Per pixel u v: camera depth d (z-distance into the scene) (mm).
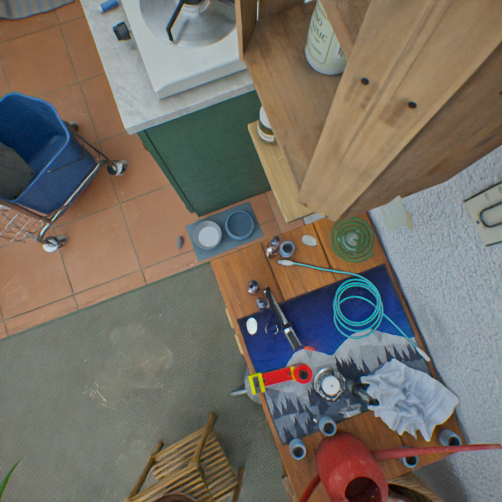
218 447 1356
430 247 671
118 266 1628
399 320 825
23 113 1401
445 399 788
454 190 546
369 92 252
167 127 870
